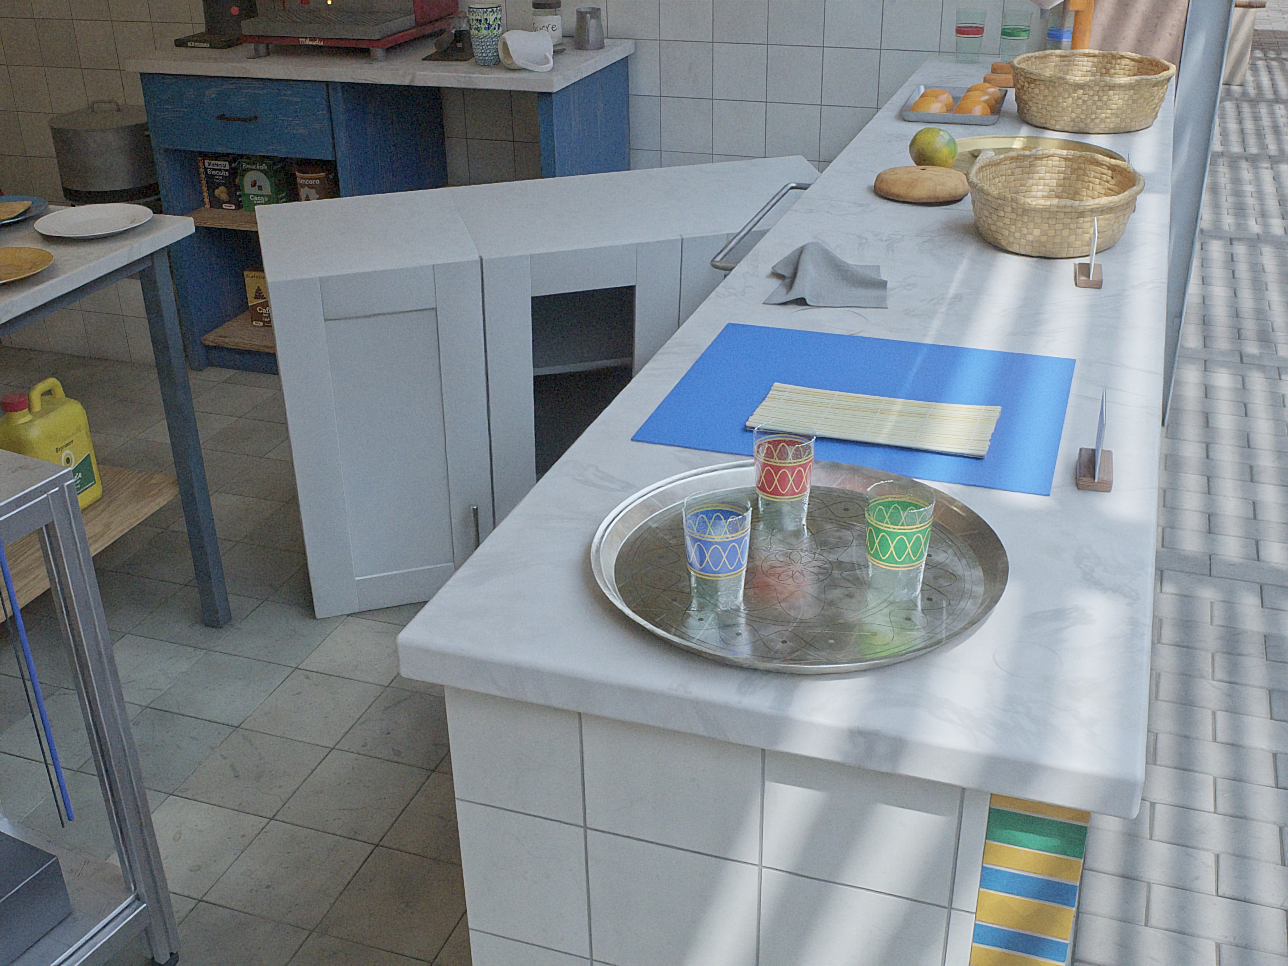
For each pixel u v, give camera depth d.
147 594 2.954
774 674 1.048
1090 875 2.151
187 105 3.678
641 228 2.643
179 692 2.629
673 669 1.056
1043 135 2.597
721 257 2.022
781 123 3.733
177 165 3.843
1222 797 2.307
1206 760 2.394
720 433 1.429
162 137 3.749
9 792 2.372
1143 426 1.433
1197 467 3.405
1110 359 1.598
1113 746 0.962
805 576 1.171
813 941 1.123
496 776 1.160
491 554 1.219
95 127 4.005
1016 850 1.016
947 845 1.035
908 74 3.566
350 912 2.107
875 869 1.068
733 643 1.082
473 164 4.091
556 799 1.148
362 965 2.011
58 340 4.213
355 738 2.493
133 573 3.033
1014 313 1.739
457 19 3.560
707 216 2.697
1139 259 1.925
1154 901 2.098
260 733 2.511
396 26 3.551
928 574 1.170
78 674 1.772
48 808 2.332
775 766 1.057
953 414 1.435
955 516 1.239
